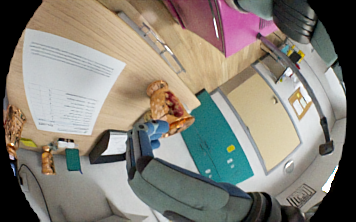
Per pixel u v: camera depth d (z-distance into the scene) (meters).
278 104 1.327
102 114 0.225
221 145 1.455
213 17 0.250
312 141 0.647
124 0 0.336
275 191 0.914
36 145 0.110
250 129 1.568
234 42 0.332
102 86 0.161
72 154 0.258
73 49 0.076
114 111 0.240
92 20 0.062
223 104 1.927
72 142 0.224
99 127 0.262
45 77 0.063
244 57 1.441
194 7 0.279
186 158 1.466
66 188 0.188
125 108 0.252
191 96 0.354
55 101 0.108
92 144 0.328
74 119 0.178
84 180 0.308
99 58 0.115
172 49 0.901
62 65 0.079
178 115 0.170
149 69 0.185
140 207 0.460
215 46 0.425
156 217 0.467
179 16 0.491
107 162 0.475
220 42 0.355
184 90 0.303
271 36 1.037
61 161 0.246
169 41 0.807
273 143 1.261
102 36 0.091
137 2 0.391
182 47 0.921
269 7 0.074
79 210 0.166
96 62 0.117
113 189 0.418
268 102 1.455
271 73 1.405
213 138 1.542
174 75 0.230
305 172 0.554
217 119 1.576
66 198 0.152
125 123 0.315
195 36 0.844
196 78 1.492
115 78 0.164
